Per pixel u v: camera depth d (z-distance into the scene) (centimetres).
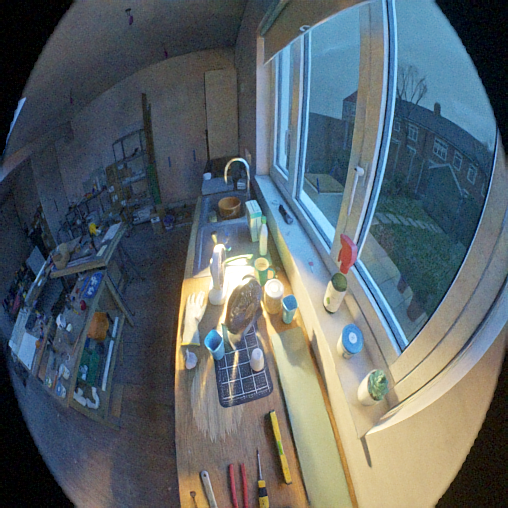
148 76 192.8
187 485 28.1
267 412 48.1
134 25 62.6
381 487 13.6
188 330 67.0
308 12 32.9
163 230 285.1
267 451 38.8
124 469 56.0
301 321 72.7
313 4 28.3
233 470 34.2
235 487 30.1
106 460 51.9
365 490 18.5
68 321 72.9
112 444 66.7
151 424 95.4
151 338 153.5
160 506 46.2
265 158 141.7
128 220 288.5
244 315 59.8
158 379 125.7
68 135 152.8
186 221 298.2
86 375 83.6
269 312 75.7
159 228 278.7
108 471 45.3
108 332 116.5
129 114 216.7
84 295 91.5
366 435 26.3
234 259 96.0
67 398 35.8
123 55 101.5
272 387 54.0
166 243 265.9
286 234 86.8
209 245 109.6
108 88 164.6
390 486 11.1
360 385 35.4
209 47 193.2
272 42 71.9
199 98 249.1
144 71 183.9
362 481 21.4
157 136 262.4
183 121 264.0
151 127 242.8
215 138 248.2
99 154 226.3
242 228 122.2
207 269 95.2
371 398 28.9
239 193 161.6
